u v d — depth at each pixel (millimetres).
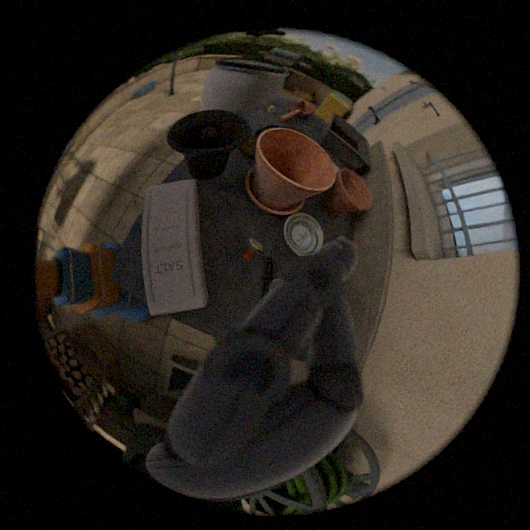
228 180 272
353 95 1415
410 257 274
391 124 423
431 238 232
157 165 839
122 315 595
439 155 224
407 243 293
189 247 173
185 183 171
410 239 286
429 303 193
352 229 399
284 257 309
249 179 260
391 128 423
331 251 54
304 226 320
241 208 280
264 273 291
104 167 537
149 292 149
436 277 193
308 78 1178
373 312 244
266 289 290
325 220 359
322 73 1053
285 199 231
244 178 285
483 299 67
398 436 82
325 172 225
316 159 227
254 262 284
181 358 869
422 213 225
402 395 146
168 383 715
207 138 145
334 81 1173
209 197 256
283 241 310
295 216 301
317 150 213
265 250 294
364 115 855
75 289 157
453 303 138
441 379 93
